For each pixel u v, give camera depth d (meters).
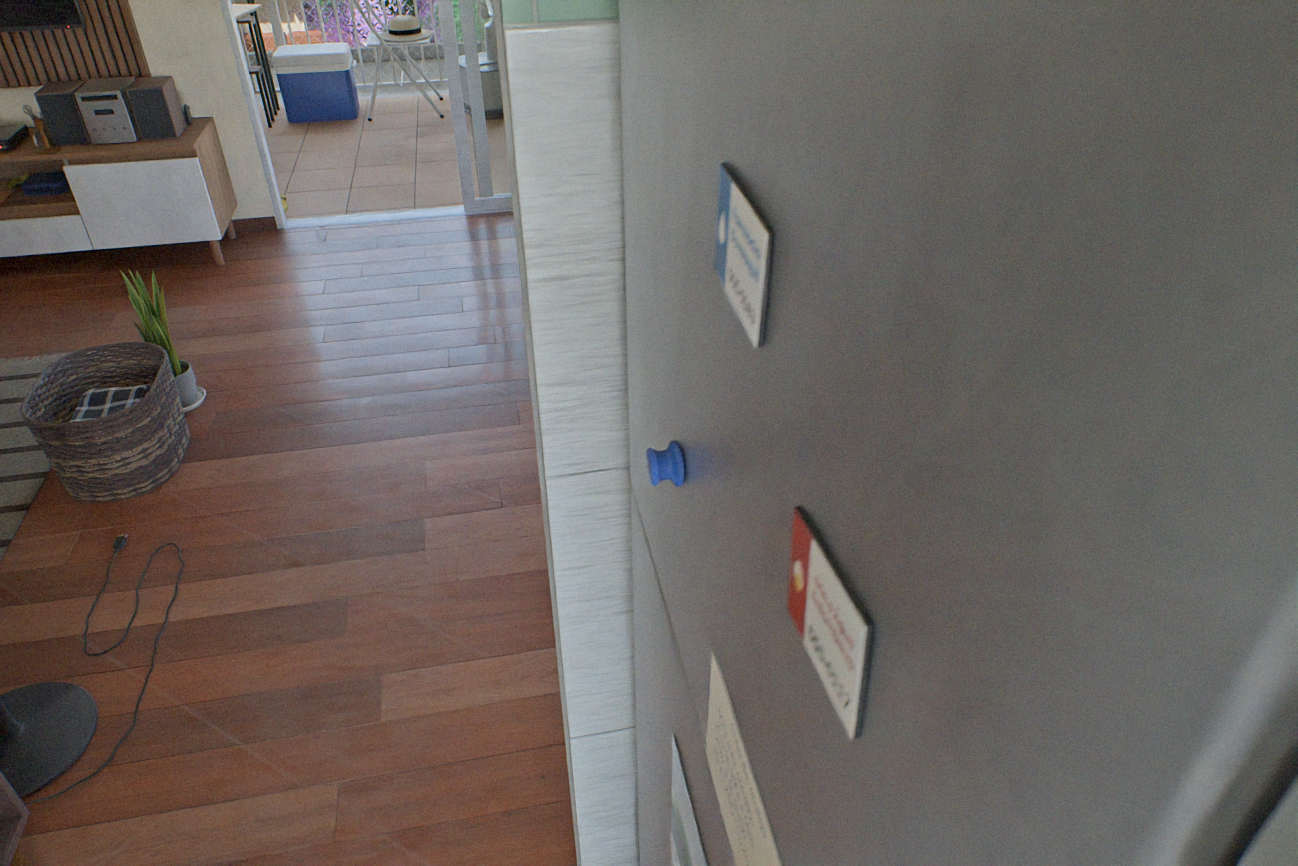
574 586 0.959
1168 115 0.133
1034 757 0.191
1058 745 0.181
